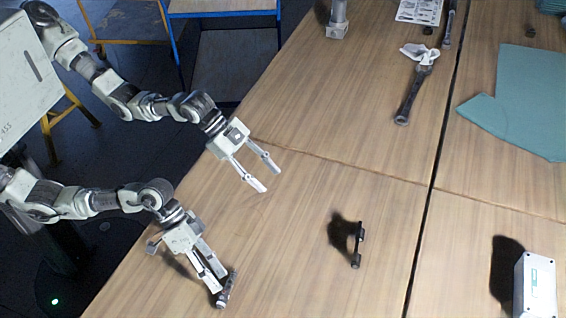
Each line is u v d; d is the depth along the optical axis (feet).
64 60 3.871
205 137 8.932
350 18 6.767
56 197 3.414
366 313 3.389
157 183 3.226
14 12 3.410
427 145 4.715
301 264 3.706
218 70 9.339
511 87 5.404
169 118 9.386
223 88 8.874
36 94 3.731
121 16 11.381
